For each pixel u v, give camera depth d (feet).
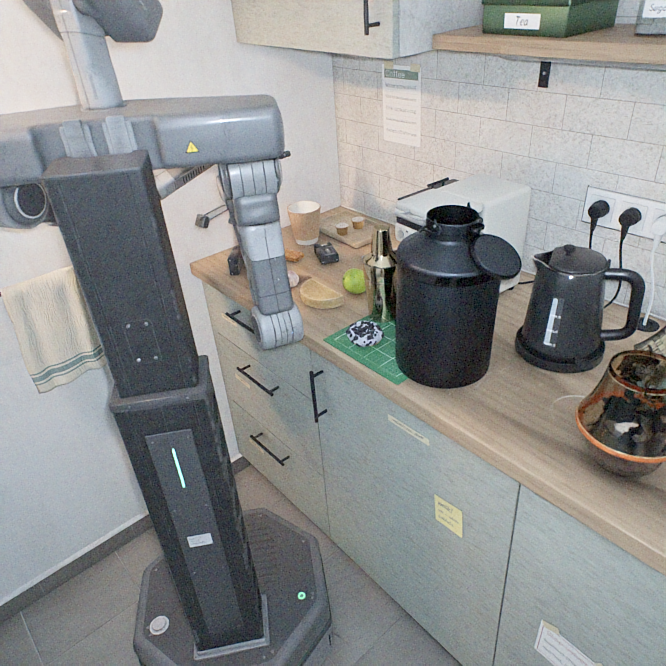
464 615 4.522
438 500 4.129
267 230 3.497
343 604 5.763
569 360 3.878
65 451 5.607
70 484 5.787
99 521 6.200
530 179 4.733
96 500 6.069
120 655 5.500
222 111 2.798
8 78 4.172
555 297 3.720
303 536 5.477
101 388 5.599
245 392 6.146
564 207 4.606
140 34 2.817
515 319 4.489
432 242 3.464
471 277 3.348
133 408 3.220
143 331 3.035
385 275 4.268
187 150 2.838
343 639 5.477
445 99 5.047
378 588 5.882
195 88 5.084
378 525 5.026
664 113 3.811
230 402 6.651
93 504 6.064
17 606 5.897
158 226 2.801
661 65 3.085
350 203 6.605
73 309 4.889
